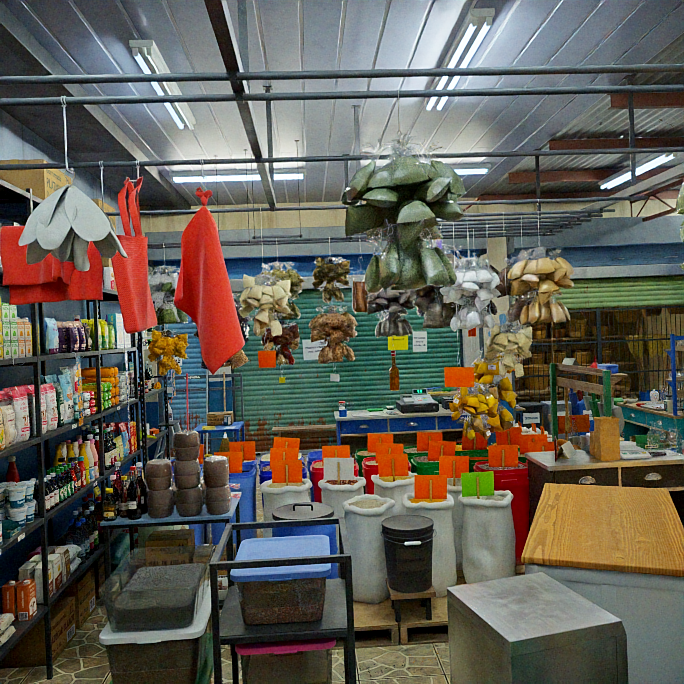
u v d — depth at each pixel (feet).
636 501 10.782
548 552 8.567
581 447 17.014
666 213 22.606
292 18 10.155
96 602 14.926
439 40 11.149
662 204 25.456
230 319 9.090
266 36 10.736
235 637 7.567
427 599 12.438
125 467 21.436
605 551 8.519
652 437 14.328
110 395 15.917
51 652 11.654
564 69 6.321
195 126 15.202
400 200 6.592
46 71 10.976
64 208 6.548
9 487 11.059
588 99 14.438
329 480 15.045
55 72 11.250
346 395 32.185
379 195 6.336
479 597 7.273
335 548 12.734
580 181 21.382
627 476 13.161
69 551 13.071
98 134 15.504
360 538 13.257
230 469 15.887
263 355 12.950
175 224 24.440
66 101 6.613
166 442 22.002
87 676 11.657
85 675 11.695
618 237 24.196
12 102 6.584
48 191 12.628
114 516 12.098
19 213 13.251
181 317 17.018
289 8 9.838
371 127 15.816
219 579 12.913
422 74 6.256
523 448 16.411
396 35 10.892
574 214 15.960
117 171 18.999
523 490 14.999
